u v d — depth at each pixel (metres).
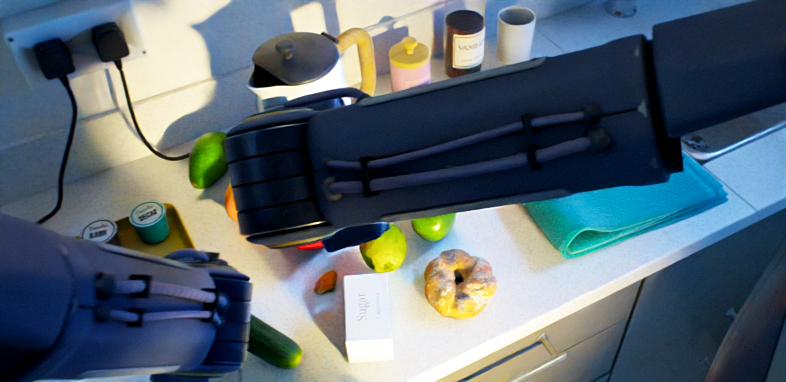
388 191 0.367
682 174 0.950
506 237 0.917
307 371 0.796
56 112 0.954
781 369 0.294
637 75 0.308
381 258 0.850
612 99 0.312
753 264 1.130
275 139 0.393
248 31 1.011
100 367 0.356
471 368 0.900
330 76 0.868
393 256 0.851
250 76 0.870
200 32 0.977
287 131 0.394
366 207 0.381
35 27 0.827
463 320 0.834
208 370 0.482
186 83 1.018
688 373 1.353
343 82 0.902
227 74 1.032
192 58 0.997
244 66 1.045
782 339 0.294
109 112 0.983
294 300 0.863
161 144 1.051
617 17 1.248
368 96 0.397
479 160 0.342
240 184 0.404
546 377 1.037
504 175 0.342
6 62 0.880
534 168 0.322
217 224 0.953
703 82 0.294
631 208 0.912
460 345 0.811
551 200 0.902
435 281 0.840
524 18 1.158
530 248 0.903
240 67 1.043
